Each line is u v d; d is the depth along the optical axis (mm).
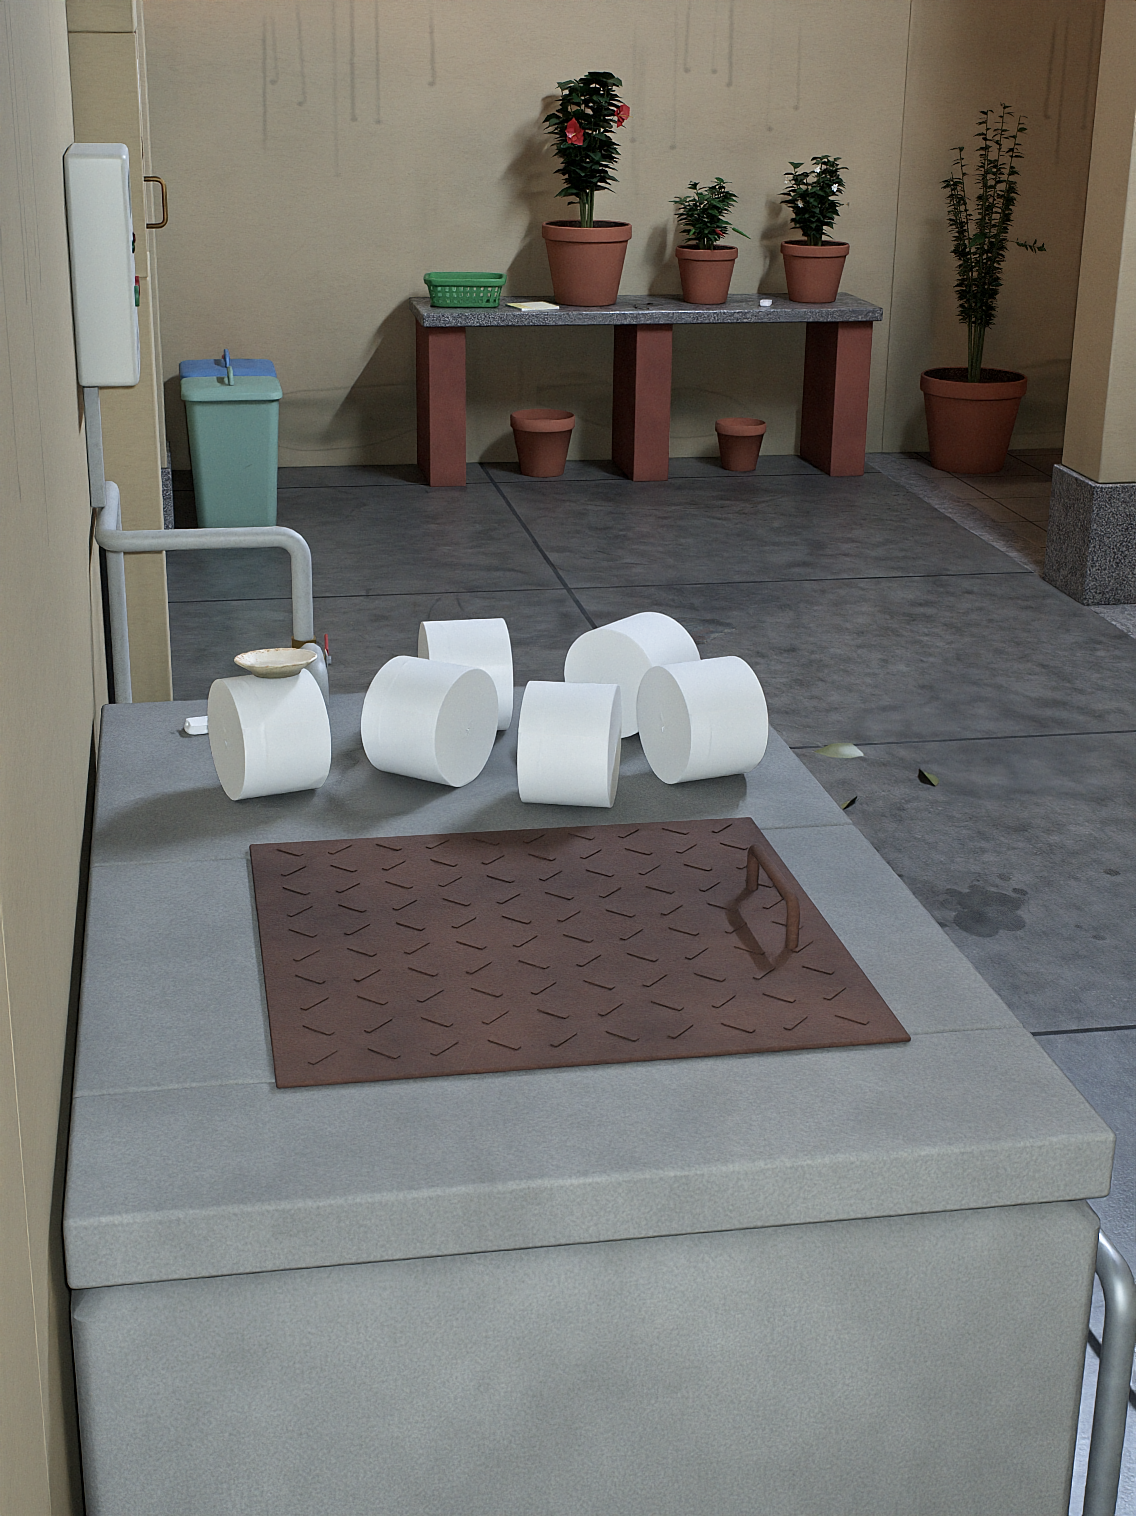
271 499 5805
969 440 6624
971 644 4894
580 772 2238
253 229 6386
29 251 1851
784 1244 1639
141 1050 1760
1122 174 4930
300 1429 1607
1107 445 5107
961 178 6721
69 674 2139
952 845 3720
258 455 5748
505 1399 1631
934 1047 1783
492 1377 1622
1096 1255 1697
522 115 6415
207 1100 1681
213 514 5788
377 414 6639
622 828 2230
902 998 1870
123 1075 1719
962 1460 1731
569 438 6547
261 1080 1717
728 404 6831
